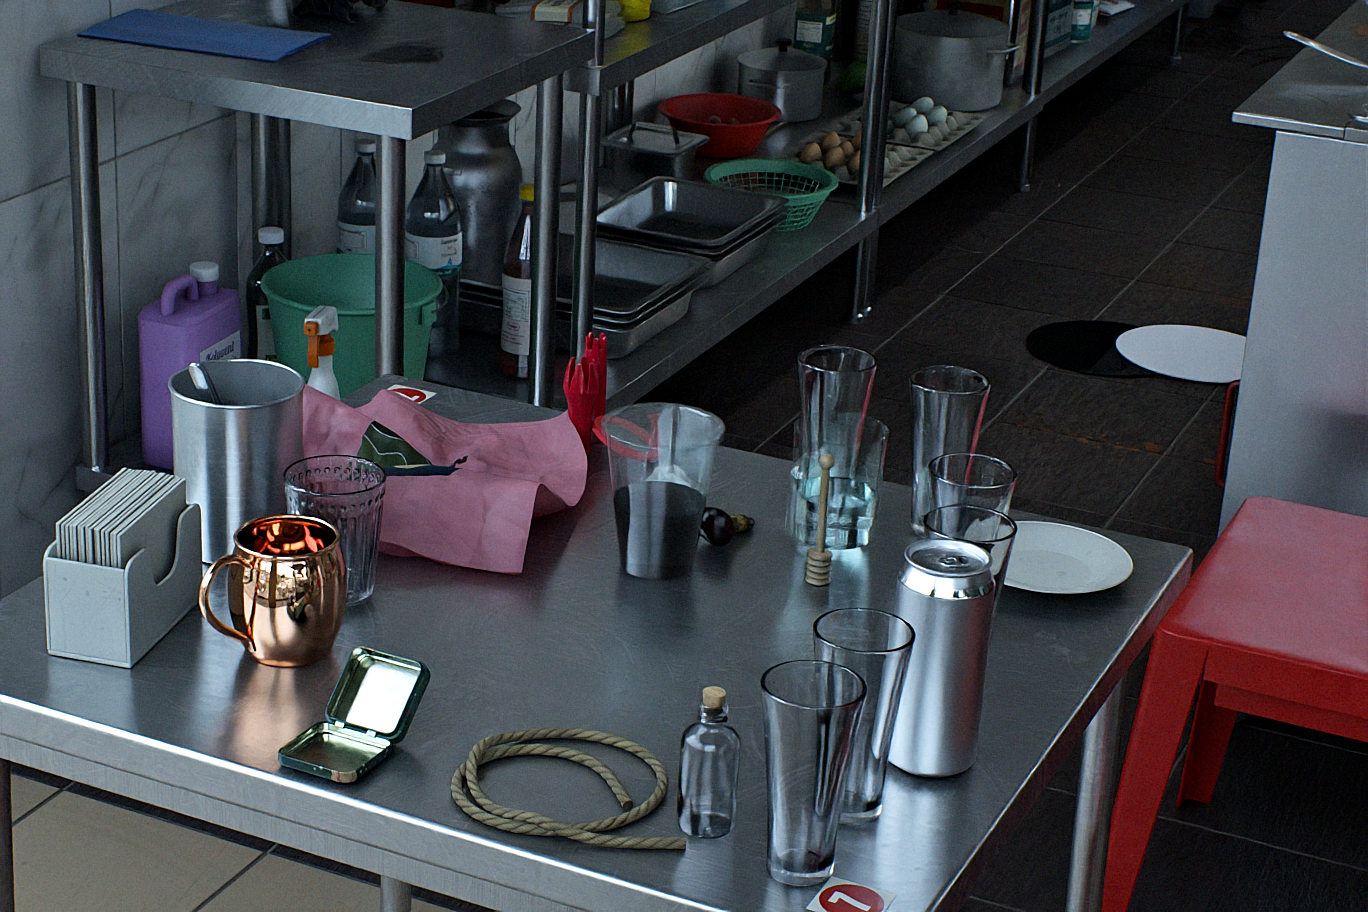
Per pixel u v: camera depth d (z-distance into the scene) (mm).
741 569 2123
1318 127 3102
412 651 1967
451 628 2005
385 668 1864
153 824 3179
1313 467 3247
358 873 3091
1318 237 3147
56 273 3605
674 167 4858
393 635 1991
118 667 1927
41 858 3098
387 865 1816
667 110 5232
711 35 4007
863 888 1678
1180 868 3164
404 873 1811
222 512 2073
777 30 5820
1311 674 2701
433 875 1799
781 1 4237
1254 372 3240
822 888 1676
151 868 3086
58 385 3663
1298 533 3016
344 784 1779
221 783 1809
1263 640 2748
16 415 3589
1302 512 3067
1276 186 3149
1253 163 6099
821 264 4671
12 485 3614
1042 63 5703
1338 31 3557
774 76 5396
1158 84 6759
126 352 3796
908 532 2202
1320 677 2697
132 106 3683
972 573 1749
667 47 3868
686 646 1990
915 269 5276
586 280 3810
